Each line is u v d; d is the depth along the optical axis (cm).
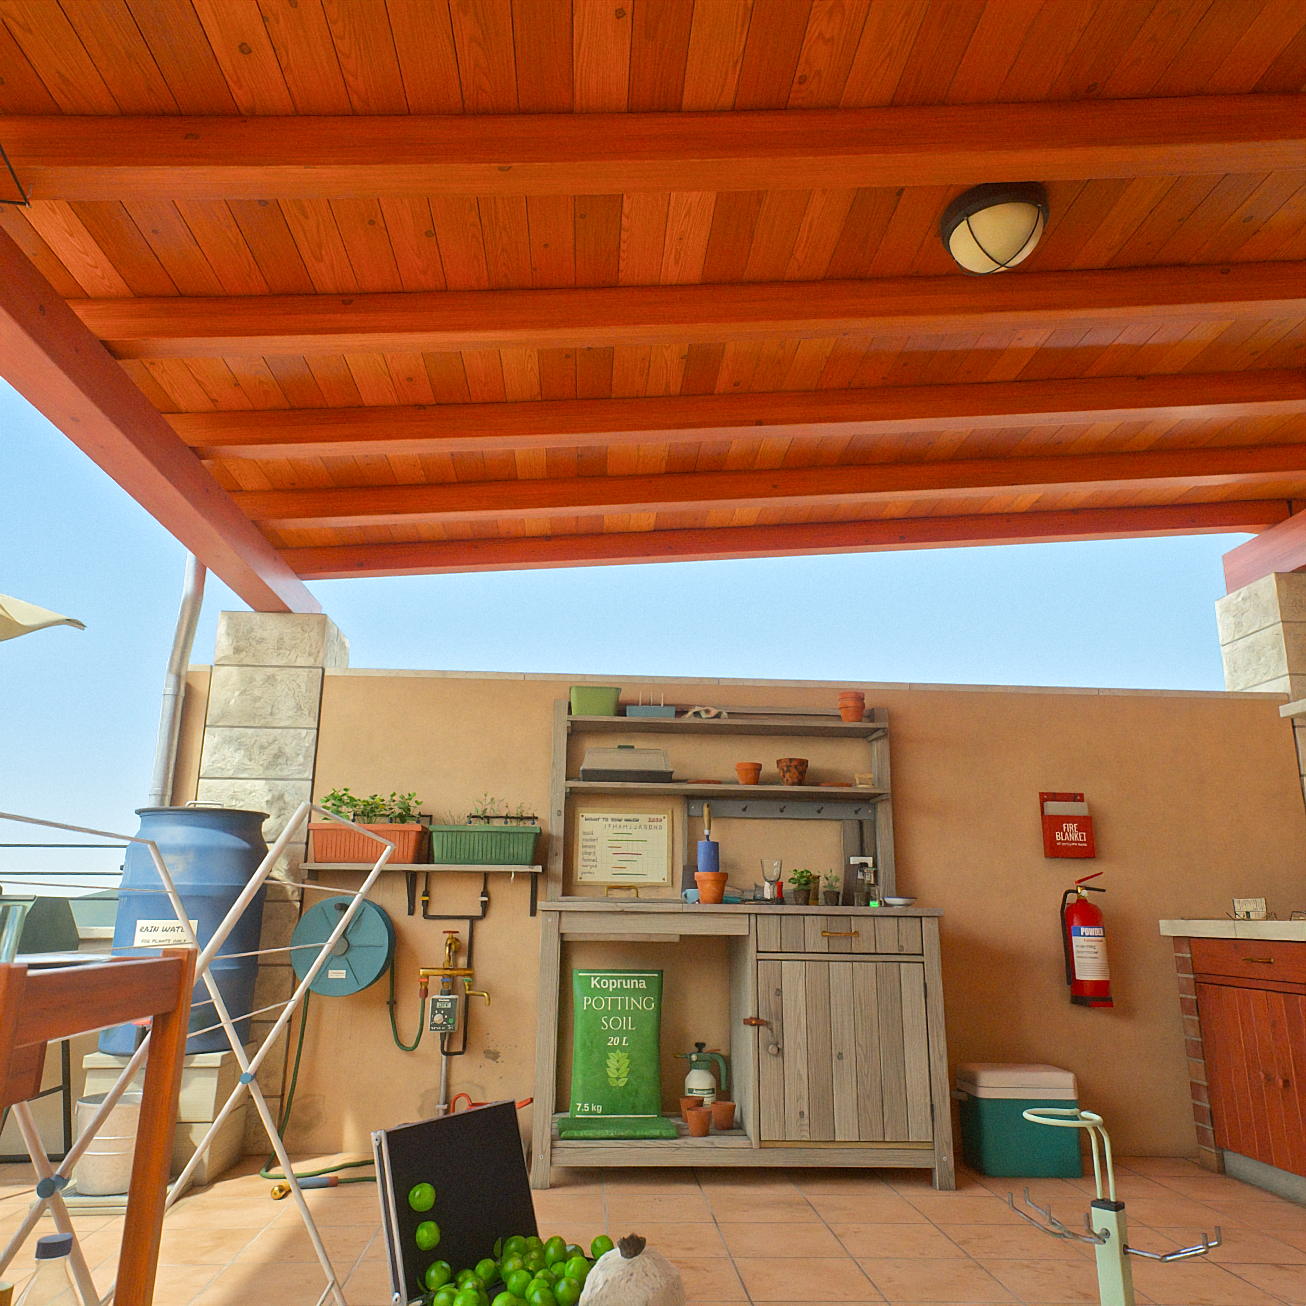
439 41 202.5
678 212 255.9
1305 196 270.9
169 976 126.3
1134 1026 424.1
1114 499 473.0
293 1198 332.0
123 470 303.6
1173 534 489.6
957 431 389.8
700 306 283.7
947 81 222.1
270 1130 229.2
